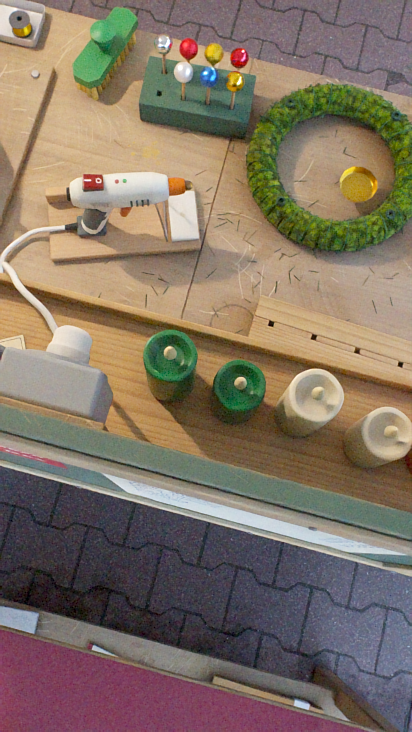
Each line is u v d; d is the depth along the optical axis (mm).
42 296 713
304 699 1488
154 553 1794
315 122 1177
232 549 1801
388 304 1109
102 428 532
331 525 490
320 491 485
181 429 686
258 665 1741
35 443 498
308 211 1095
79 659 983
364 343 1047
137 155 1156
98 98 1177
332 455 684
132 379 696
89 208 1037
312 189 1150
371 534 489
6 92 1160
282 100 1135
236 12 2155
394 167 1136
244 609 1768
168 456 488
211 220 1134
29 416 492
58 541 1796
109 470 501
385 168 1161
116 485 827
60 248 1102
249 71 1197
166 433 685
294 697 1488
